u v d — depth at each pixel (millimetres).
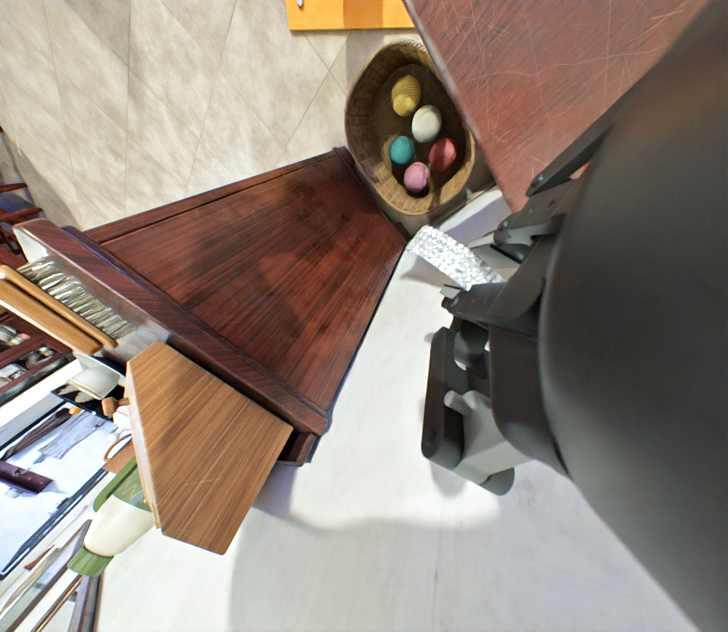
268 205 487
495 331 67
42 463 3465
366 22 624
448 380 80
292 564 266
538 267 64
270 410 373
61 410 3684
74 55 922
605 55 128
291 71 749
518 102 149
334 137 834
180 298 317
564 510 154
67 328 266
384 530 223
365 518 245
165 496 252
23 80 1063
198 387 305
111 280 264
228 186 434
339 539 248
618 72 130
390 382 381
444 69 150
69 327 268
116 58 882
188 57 810
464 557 171
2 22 923
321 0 622
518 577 147
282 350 395
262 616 246
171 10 740
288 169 574
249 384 328
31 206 1727
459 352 100
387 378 395
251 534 350
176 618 332
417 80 673
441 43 143
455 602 158
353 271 615
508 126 158
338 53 688
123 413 547
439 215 899
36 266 278
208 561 375
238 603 278
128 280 274
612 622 117
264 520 352
